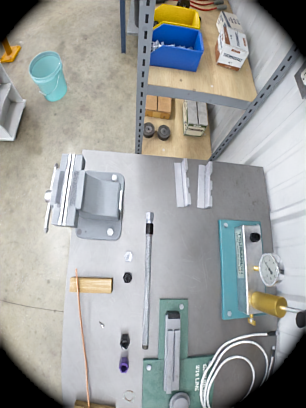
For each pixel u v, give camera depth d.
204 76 0.605
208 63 0.626
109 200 0.432
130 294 0.450
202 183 0.544
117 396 0.383
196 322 0.447
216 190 0.546
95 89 1.704
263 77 0.596
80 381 0.384
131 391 0.389
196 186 0.543
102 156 0.538
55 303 1.213
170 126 1.046
